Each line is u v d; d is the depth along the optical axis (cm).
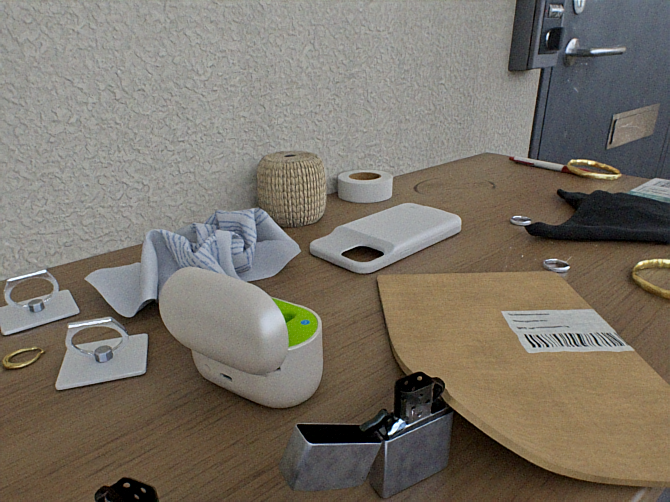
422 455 21.2
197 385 28.6
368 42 60.5
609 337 31.1
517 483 21.7
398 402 19.9
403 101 67.6
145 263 35.0
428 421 20.6
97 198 45.8
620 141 116.9
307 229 51.7
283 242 41.2
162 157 48.5
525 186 63.9
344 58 58.9
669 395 26.0
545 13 74.7
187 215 52.2
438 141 75.1
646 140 128.3
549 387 26.8
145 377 29.4
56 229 44.4
